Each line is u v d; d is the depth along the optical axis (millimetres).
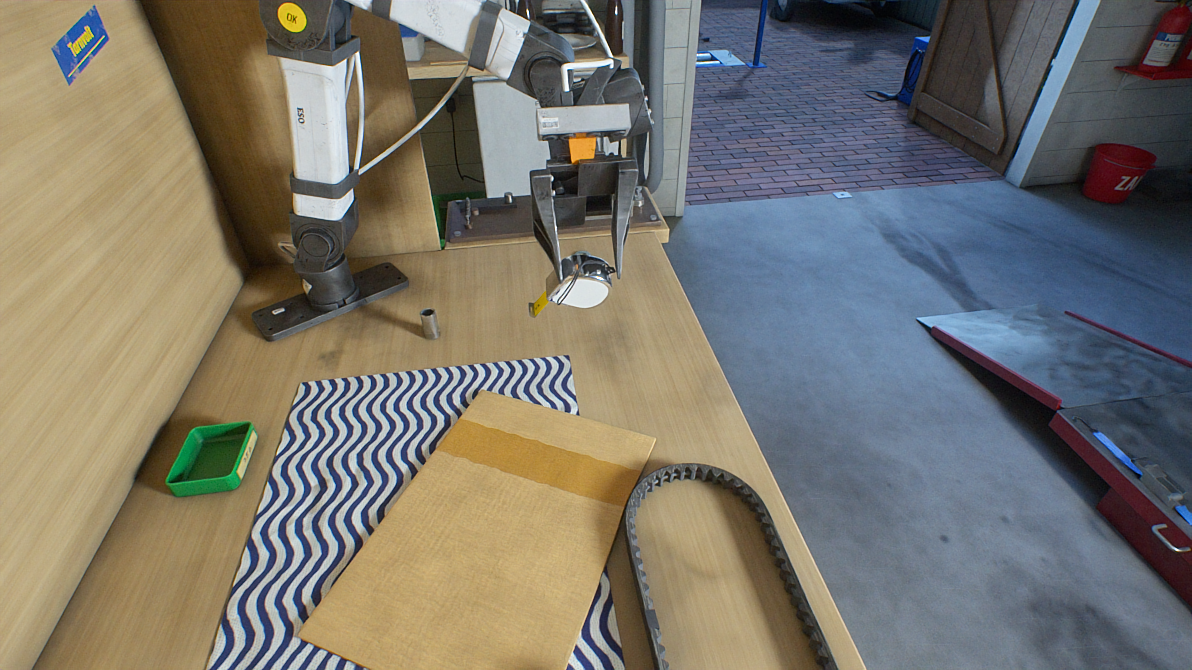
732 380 2032
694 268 2589
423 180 898
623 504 574
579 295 687
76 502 528
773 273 2555
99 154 604
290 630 489
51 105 547
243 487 602
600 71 674
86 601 510
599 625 491
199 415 680
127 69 665
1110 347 2007
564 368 739
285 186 869
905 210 3006
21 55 518
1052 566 1495
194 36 743
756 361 2109
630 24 2162
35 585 477
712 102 4353
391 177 887
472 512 572
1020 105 3136
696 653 474
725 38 5903
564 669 461
